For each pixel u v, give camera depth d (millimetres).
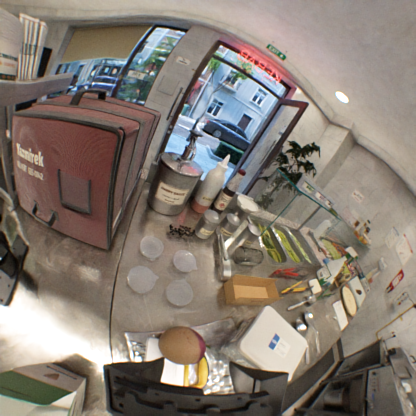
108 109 235
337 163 2201
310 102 1919
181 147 4156
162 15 637
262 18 570
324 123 2185
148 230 444
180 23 897
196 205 627
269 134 2264
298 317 417
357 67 413
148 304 278
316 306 498
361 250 1558
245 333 237
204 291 376
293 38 749
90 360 79
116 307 233
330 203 734
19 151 88
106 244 303
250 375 52
